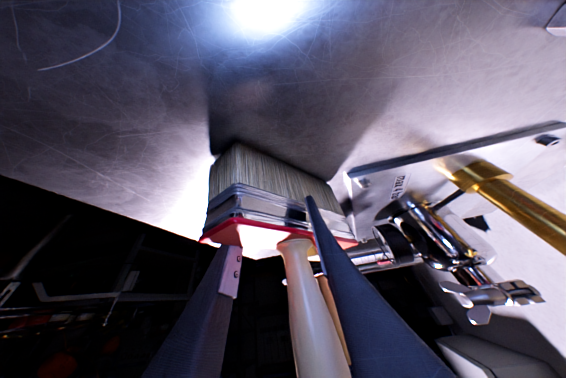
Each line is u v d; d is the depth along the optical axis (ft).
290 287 0.279
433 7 0.252
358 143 0.457
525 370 1.299
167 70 0.272
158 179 0.469
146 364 8.180
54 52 0.238
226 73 0.286
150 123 0.338
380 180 0.577
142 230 6.381
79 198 0.489
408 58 0.303
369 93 0.347
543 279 1.081
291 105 0.346
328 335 0.230
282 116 0.363
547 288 1.080
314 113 0.367
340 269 0.218
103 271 7.510
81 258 7.801
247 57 0.272
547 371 1.273
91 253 7.490
